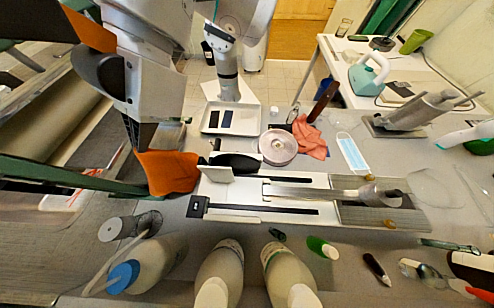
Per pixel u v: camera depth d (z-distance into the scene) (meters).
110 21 0.113
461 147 0.445
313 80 2.012
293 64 2.233
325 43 0.923
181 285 0.258
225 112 0.513
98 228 0.323
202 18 1.829
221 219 0.239
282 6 3.072
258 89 1.898
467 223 0.333
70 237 0.314
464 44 0.687
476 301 0.264
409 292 0.270
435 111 0.361
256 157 0.258
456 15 0.720
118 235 0.221
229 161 0.254
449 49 0.739
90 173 0.617
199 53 2.245
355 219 0.286
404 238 0.316
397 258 0.297
